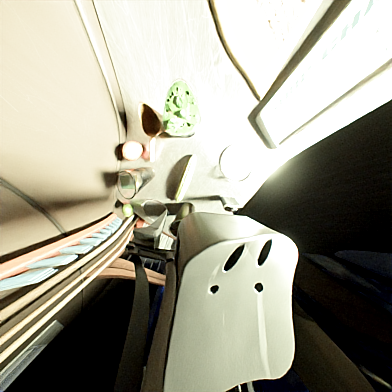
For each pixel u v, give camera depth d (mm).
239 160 274
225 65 182
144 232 87
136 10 182
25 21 163
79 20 183
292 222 1427
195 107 139
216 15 171
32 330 511
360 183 1057
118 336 1975
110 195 355
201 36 177
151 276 843
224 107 200
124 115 231
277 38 175
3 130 172
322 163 954
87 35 189
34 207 230
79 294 895
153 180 342
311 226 1427
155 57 189
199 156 286
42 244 299
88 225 344
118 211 525
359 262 1615
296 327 927
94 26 192
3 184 198
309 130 219
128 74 202
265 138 221
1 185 197
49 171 203
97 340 1911
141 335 62
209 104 199
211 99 196
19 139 178
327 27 179
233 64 181
